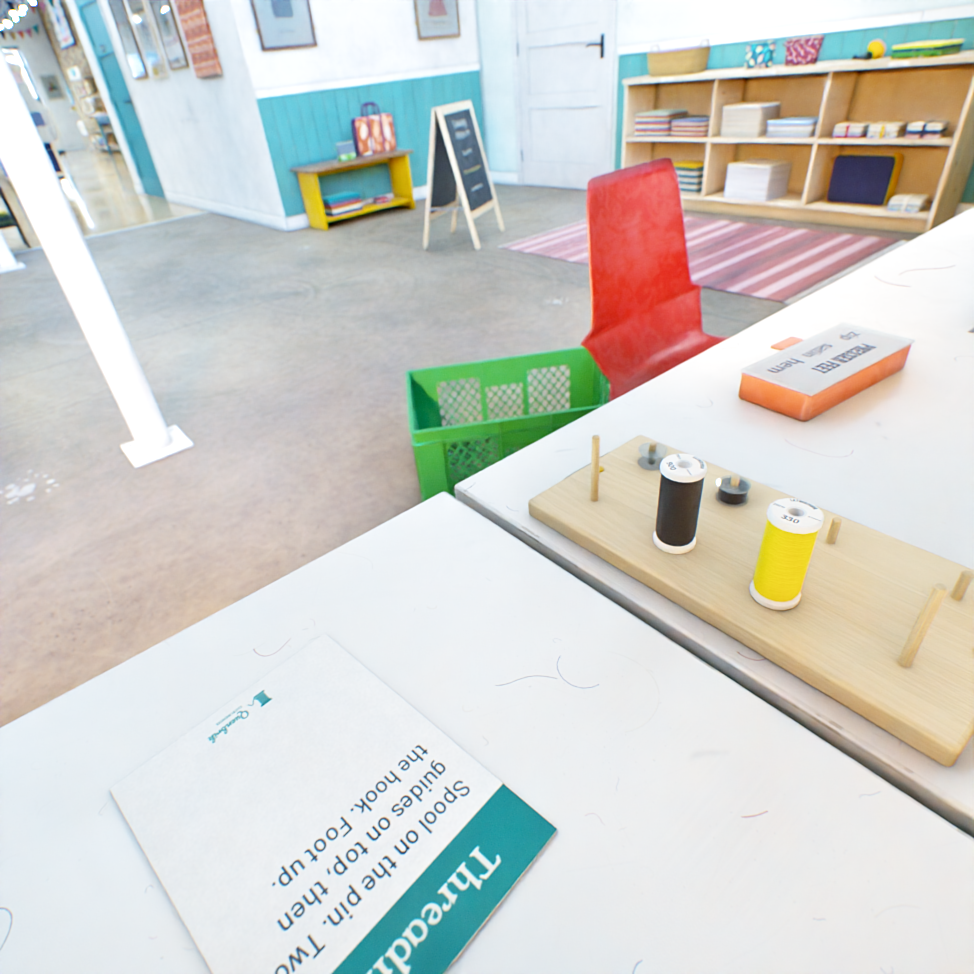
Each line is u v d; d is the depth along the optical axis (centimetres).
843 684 28.3
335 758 29.0
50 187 167.3
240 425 225.2
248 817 27.1
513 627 34.9
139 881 25.5
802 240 344.3
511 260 372.0
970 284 70.3
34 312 382.4
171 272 434.1
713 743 28.0
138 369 201.0
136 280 424.8
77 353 309.9
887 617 31.1
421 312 309.4
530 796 26.8
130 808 28.0
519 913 23.2
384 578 39.3
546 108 528.6
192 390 256.4
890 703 27.2
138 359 293.8
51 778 29.9
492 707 30.7
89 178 1076.3
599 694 30.7
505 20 520.8
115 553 168.4
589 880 23.9
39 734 32.0
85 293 181.8
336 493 182.0
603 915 22.9
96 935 24.0
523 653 33.3
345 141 513.5
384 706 31.1
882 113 348.3
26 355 315.3
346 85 495.8
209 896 24.6
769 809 25.4
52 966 23.3
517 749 28.7
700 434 49.7
